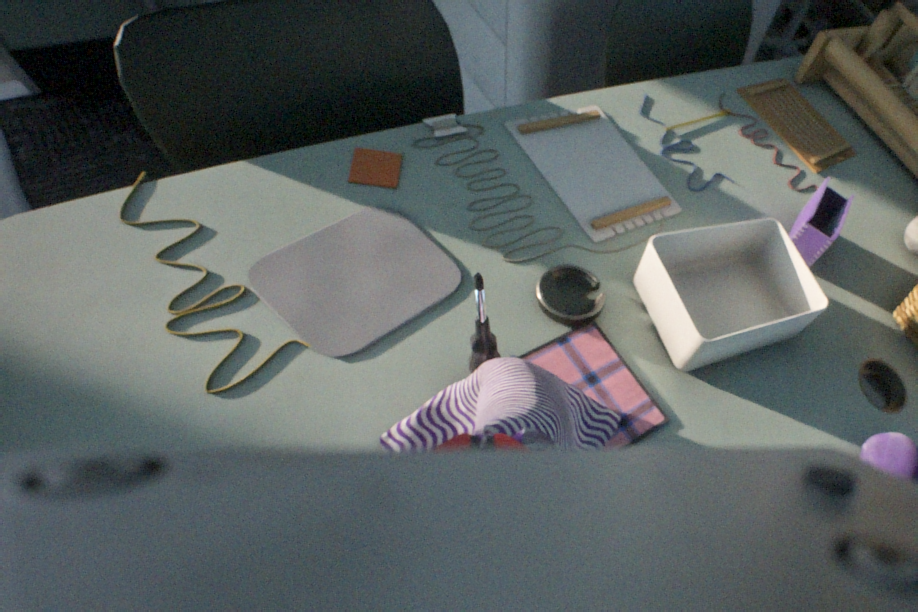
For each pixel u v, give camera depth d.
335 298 0.390
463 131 0.507
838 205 0.617
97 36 1.002
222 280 0.367
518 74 0.801
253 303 0.368
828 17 2.346
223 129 0.441
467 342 0.416
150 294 0.345
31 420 0.291
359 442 0.355
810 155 0.723
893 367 0.593
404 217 0.443
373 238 0.424
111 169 0.997
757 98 0.739
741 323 0.530
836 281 0.624
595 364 0.448
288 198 0.413
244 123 0.451
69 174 0.962
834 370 0.556
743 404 0.491
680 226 0.566
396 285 0.413
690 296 0.521
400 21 0.491
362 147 0.461
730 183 0.632
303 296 0.382
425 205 0.458
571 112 0.579
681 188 0.594
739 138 0.682
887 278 0.666
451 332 0.415
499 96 0.878
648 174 0.580
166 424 0.317
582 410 0.406
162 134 0.408
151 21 0.362
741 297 0.547
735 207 0.615
